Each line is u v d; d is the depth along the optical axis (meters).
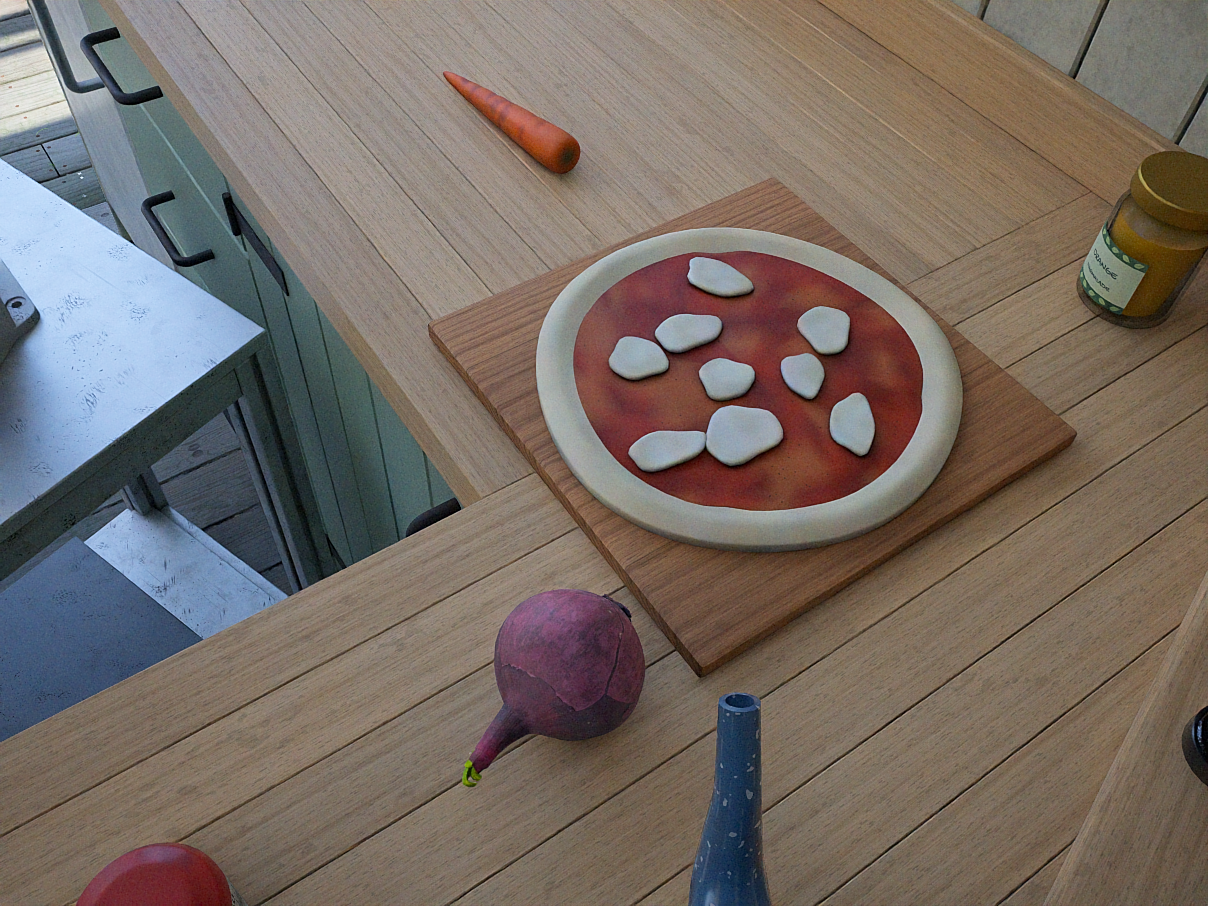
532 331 0.680
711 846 0.409
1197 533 0.623
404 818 0.501
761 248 0.725
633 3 0.954
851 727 0.539
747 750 0.390
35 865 0.481
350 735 0.525
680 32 0.928
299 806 0.502
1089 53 0.784
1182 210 0.648
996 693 0.554
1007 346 0.710
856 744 0.534
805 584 0.573
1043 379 0.693
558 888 0.485
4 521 0.799
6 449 0.840
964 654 0.567
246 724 0.526
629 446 0.617
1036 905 0.489
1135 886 0.477
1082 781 0.527
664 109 0.857
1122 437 0.665
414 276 0.726
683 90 0.875
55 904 0.471
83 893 0.419
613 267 0.702
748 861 0.408
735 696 0.400
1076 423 0.671
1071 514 0.627
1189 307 0.741
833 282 0.710
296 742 0.521
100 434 0.853
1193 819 0.497
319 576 1.233
